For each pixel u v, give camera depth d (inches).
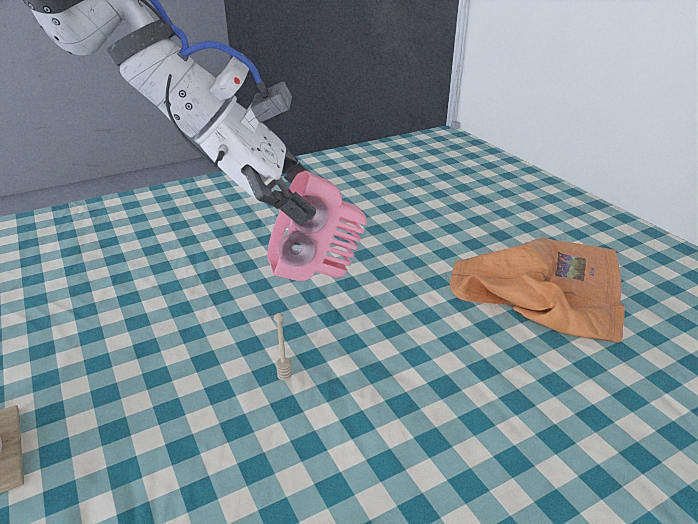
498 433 27.36
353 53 83.58
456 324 34.25
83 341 32.93
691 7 37.66
